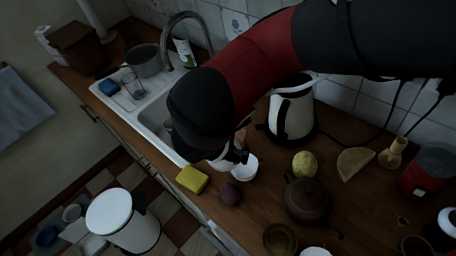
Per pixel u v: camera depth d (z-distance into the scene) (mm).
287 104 722
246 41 324
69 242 1761
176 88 304
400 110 769
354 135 862
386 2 170
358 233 681
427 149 644
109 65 1360
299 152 793
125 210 1355
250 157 827
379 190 739
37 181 1746
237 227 742
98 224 1329
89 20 1416
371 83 775
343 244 671
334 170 799
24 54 1364
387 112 805
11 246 1813
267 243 624
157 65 1233
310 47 252
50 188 1841
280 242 621
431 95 675
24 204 1756
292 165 783
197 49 1315
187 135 325
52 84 1530
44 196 1836
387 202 716
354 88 831
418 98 705
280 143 785
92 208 1393
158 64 1237
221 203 794
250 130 947
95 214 1366
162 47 827
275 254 605
